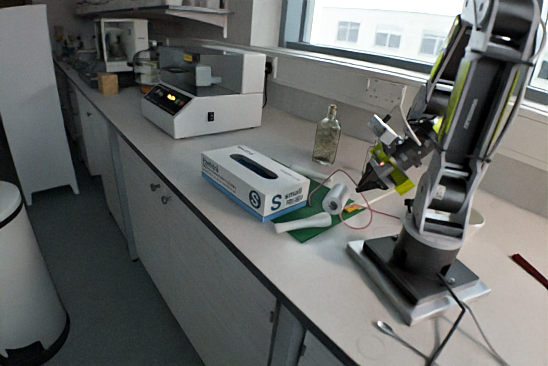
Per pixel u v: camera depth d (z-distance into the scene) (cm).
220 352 92.8
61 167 212.6
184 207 84.3
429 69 106.8
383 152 61.6
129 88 162.8
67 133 341.8
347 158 96.2
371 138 111.1
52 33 333.5
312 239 57.3
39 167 202.6
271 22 153.1
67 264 162.6
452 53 47.3
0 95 169.0
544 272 52.9
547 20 79.1
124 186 147.3
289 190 60.7
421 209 44.6
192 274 94.0
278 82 133.9
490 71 37.5
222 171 66.6
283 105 143.8
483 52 32.8
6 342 102.8
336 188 66.3
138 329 133.0
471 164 42.4
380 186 62.0
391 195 76.1
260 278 49.4
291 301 43.9
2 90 168.6
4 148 292.3
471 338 39.5
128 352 122.4
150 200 111.4
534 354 36.7
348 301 44.6
